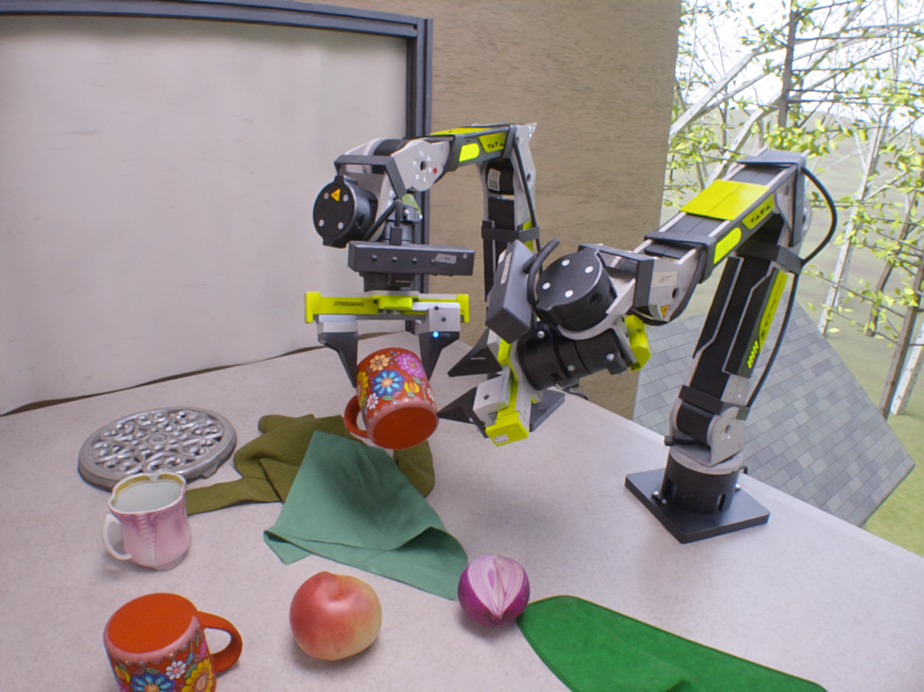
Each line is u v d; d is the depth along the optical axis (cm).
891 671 50.2
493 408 54.8
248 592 60.4
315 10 102.1
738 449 73.6
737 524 72.0
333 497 74.8
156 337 108.1
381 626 57.2
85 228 94.2
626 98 177.4
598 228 187.0
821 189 61.2
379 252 57.0
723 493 72.6
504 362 57.9
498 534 71.6
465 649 54.8
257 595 60.1
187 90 98.0
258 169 110.3
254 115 106.8
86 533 67.0
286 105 110.4
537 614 59.0
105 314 100.1
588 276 49.9
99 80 89.2
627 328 56.3
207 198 105.8
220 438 90.6
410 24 115.2
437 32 134.5
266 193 112.8
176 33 93.9
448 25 135.5
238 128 105.0
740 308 68.7
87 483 76.7
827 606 59.4
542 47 153.3
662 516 73.7
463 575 57.1
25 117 83.7
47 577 59.3
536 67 154.2
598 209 184.4
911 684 48.4
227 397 104.2
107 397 101.8
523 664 53.3
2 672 46.9
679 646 54.8
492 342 63.0
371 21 110.1
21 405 96.6
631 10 167.9
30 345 95.3
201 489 76.6
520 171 82.0
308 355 124.5
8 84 80.9
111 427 87.4
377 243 58.6
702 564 66.7
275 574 63.3
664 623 58.1
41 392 98.6
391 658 53.5
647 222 200.9
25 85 82.3
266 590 60.9
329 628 49.5
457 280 160.2
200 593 59.7
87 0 80.5
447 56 138.0
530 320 50.7
